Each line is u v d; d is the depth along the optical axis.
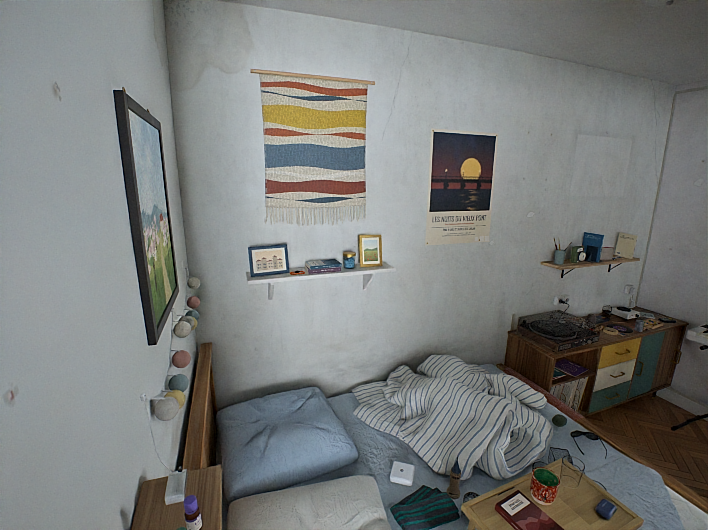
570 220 2.559
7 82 0.351
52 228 0.433
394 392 1.975
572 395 2.425
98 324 0.558
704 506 1.397
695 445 2.355
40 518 0.346
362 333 2.164
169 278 1.137
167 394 0.927
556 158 2.379
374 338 2.202
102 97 0.648
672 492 1.405
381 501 1.270
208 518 0.619
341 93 1.771
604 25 1.689
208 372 1.545
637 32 1.746
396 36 1.817
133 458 0.663
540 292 2.621
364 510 1.195
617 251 2.749
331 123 1.788
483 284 2.408
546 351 2.246
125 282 0.719
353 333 2.142
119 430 0.605
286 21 1.625
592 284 2.813
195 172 1.644
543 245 2.521
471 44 1.972
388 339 2.241
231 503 1.272
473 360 2.542
